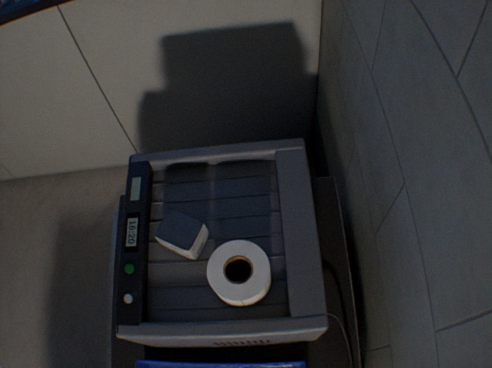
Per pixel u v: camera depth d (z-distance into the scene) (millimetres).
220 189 723
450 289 425
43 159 1751
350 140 974
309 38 1219
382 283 754
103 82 1331
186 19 1118
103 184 1823
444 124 421
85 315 1500
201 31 1169
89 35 1121
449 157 417
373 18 631
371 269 846
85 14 1041
